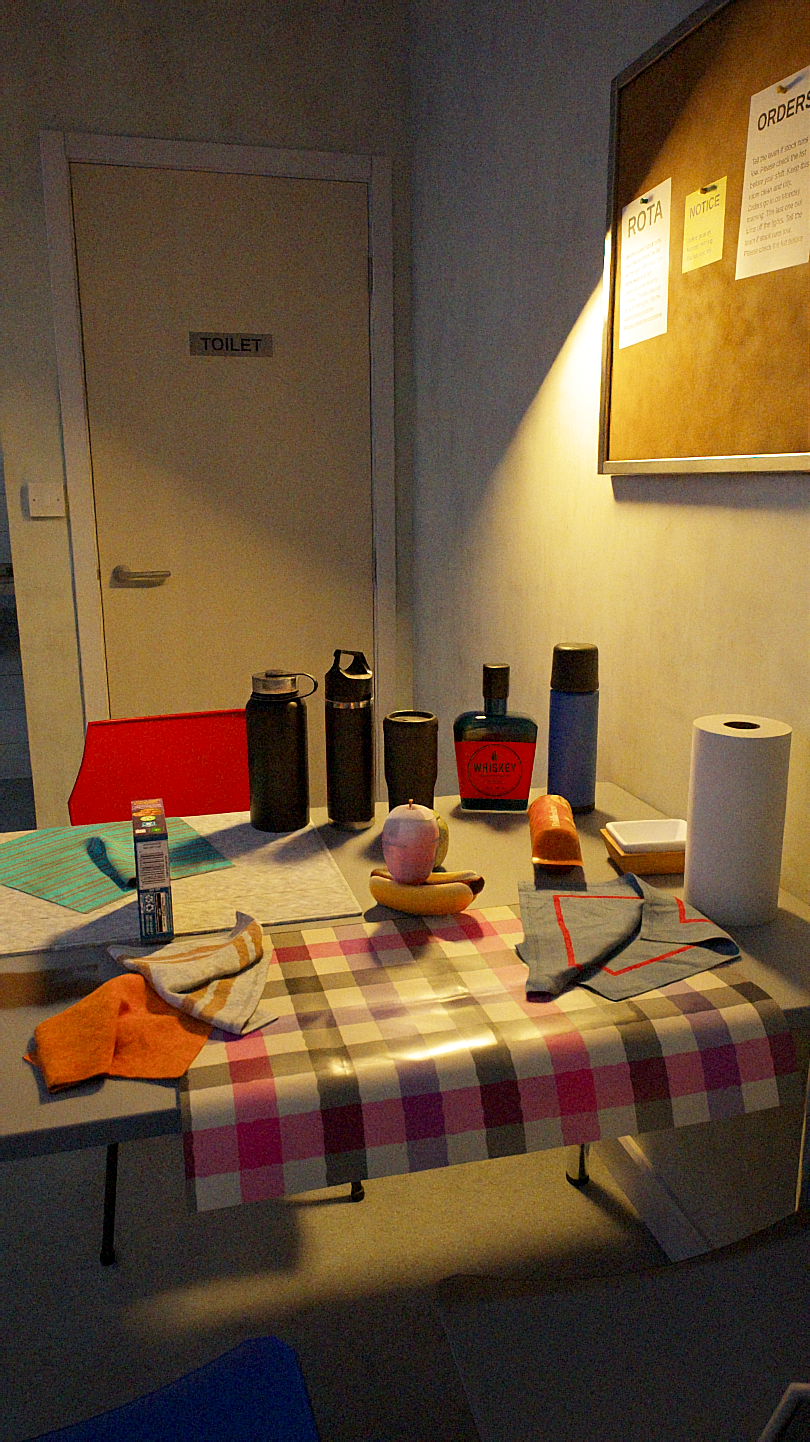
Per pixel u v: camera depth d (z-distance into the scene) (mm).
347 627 2915
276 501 2785
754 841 1148
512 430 2103
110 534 2690
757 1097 949
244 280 2641
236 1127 837
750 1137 1408
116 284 2564
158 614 2767
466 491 2415
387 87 2632
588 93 1678
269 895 1258
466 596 2466
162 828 1121
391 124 2654
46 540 2652
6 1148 808
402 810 1177
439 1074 891
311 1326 1504
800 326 1170
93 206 2512
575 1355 915
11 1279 1597
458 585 2522
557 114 1798
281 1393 860
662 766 1582
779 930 1160
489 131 2121
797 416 1186
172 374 2644
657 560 1556
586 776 1547
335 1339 1481
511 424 2107
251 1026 956
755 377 1260
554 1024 953
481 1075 897
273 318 2680
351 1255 1641
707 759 1153
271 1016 974
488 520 2280
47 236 2490
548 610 1980
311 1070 882
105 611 2729
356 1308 1536
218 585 2793
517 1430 832
